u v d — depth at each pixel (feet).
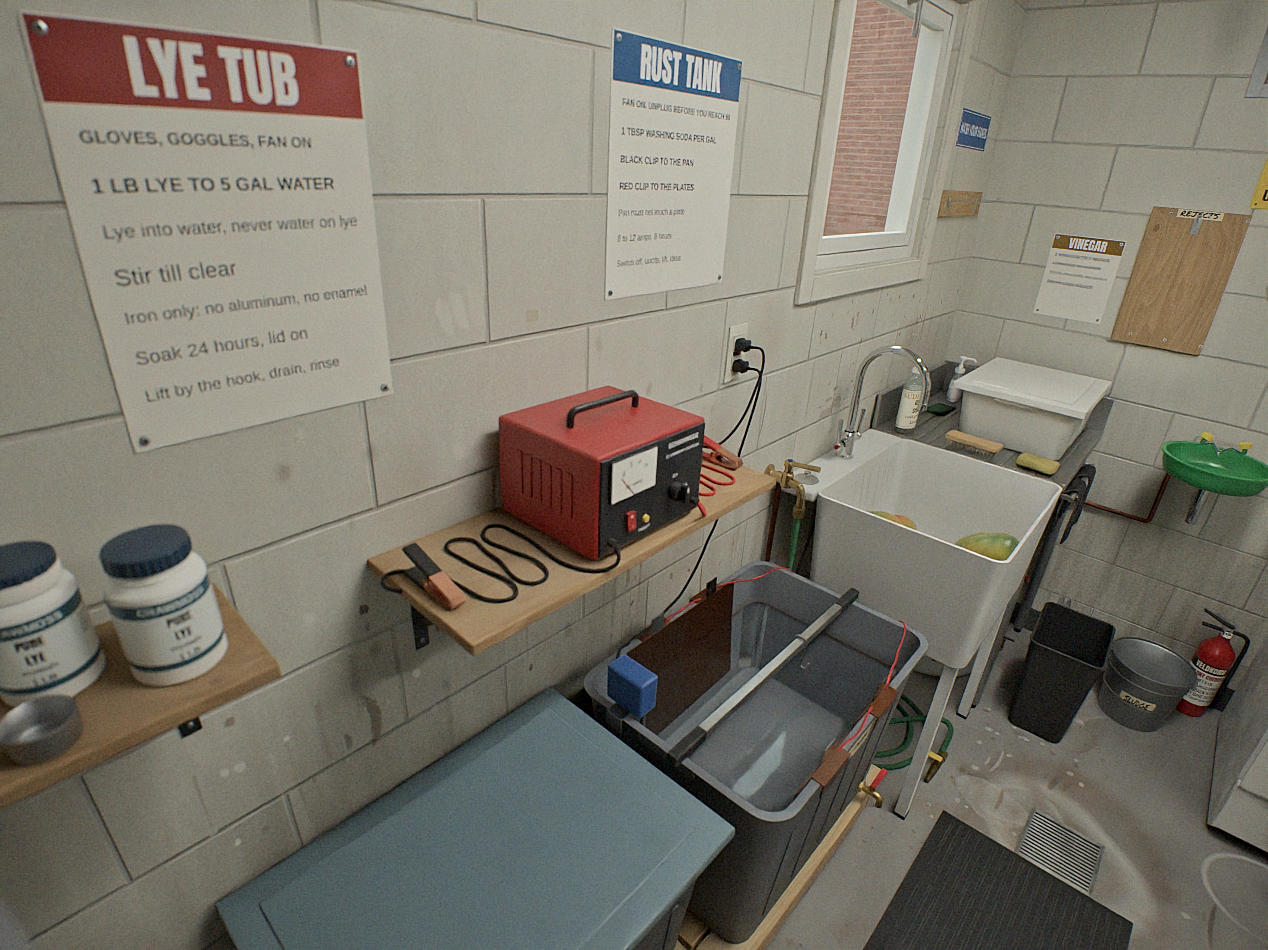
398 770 3.645
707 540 4.959
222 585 2.591
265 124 2.185
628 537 3.167
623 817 3.477
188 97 2.002
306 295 2.472
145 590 1.907
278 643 2.855
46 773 1.729
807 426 6.143
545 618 4.181
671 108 3.553
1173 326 6.844
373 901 3.002
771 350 5.200
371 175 2.512
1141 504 7.566
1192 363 6.868
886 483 7.028
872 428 7.309
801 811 3.818
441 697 3.715
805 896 5.432
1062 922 5.252
